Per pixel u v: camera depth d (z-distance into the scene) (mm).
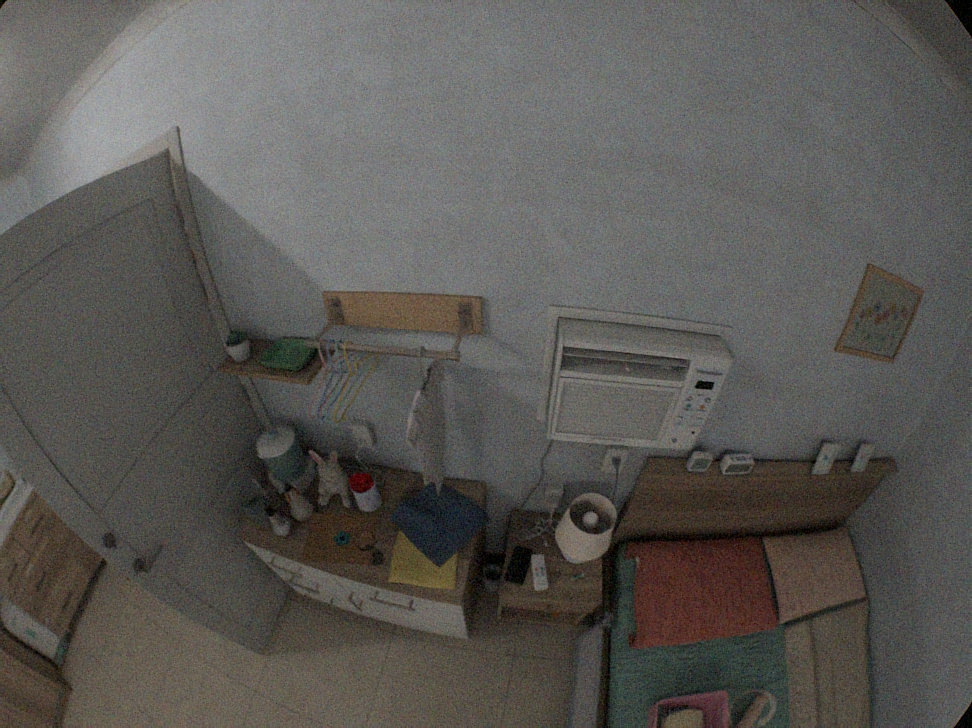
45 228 401
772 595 1035
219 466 1197
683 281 789
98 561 1335
